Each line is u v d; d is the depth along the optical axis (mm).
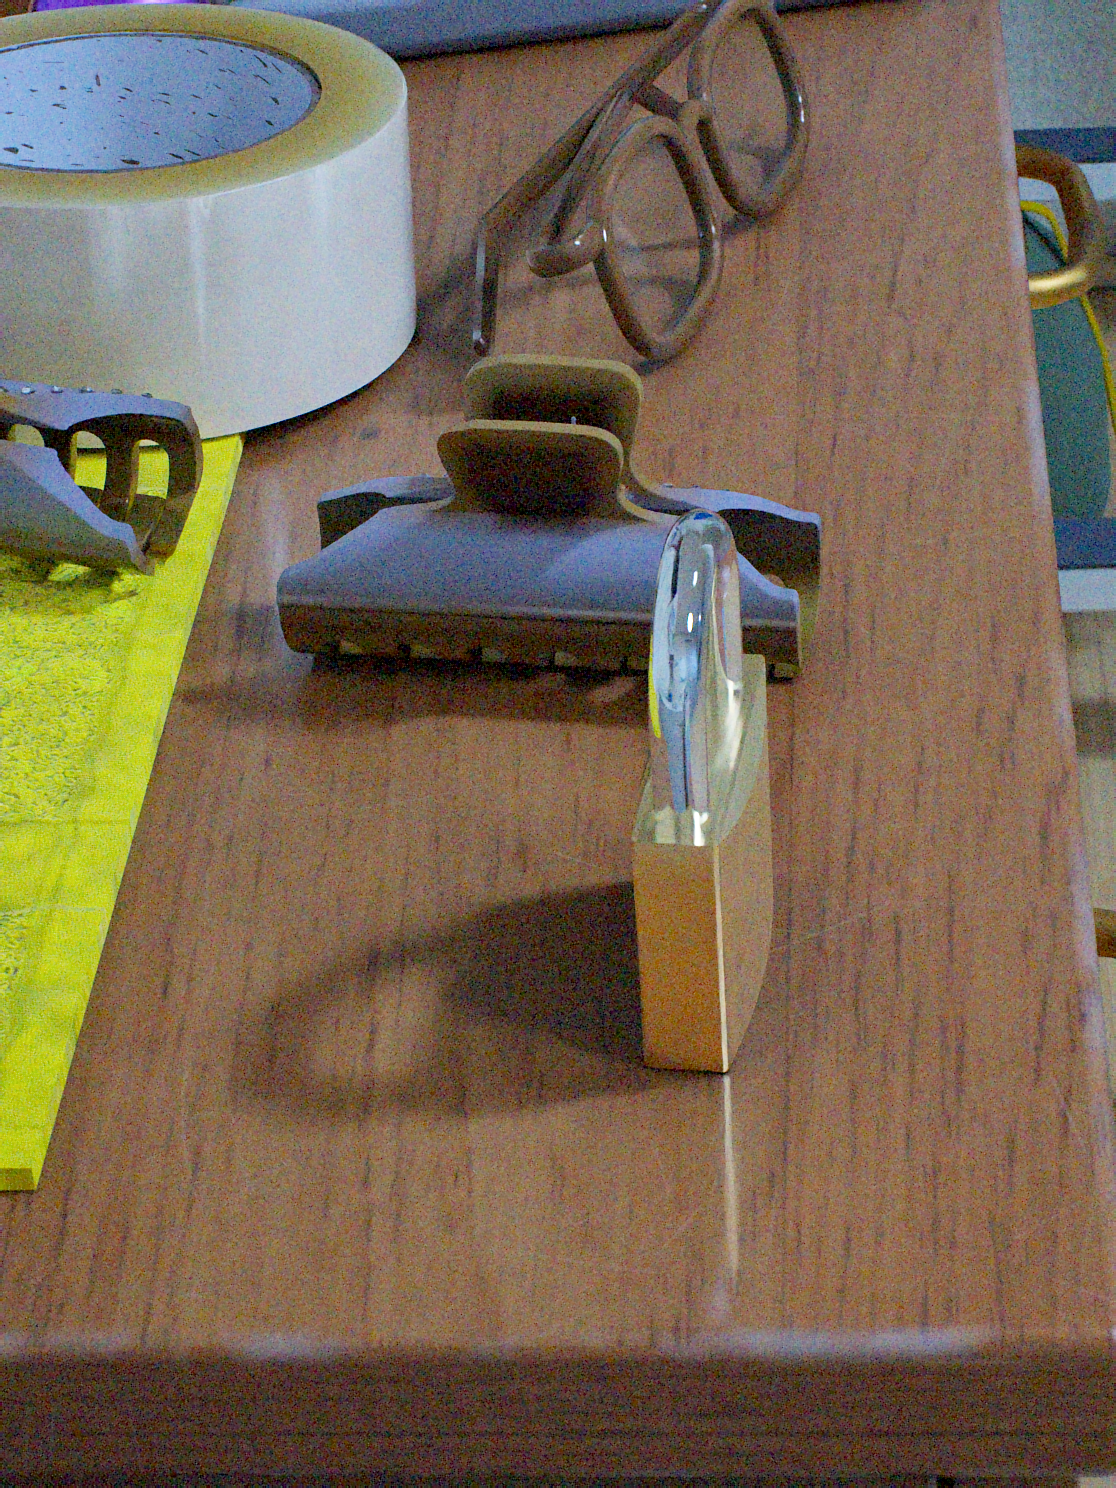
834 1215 493
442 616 601
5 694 611
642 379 703
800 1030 528
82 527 626
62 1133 518
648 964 512
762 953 536
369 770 593
